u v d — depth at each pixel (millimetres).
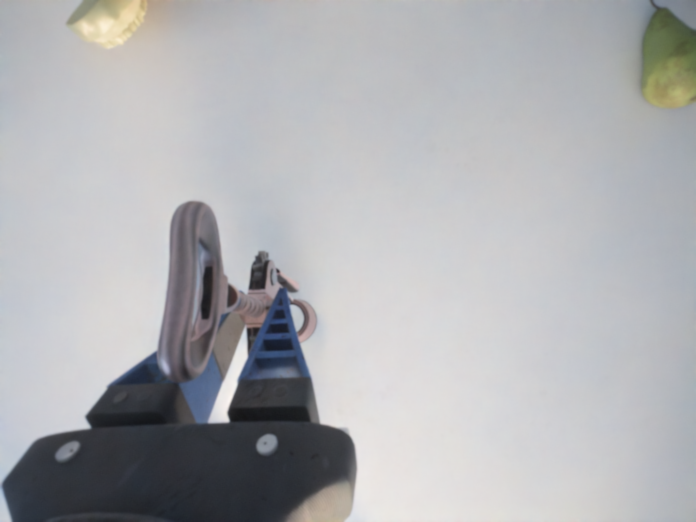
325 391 356
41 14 312
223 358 156
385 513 373
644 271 348
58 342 346
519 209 339
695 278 349
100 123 323
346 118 327
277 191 333
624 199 339
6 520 366
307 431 98
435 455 366
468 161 333
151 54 318
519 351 355
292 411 109
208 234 119
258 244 338
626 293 350
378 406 359
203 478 87
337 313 347
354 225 338
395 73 323
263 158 329
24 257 336
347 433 110
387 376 355
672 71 283
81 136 324
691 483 374
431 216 338
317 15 316
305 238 338
